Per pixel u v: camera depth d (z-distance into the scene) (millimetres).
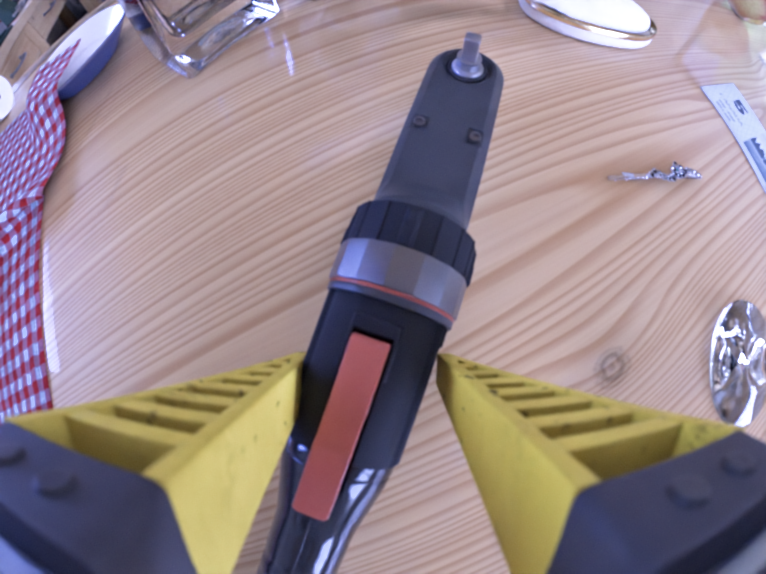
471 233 119
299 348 114
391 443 77
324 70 140
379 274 79
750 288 106
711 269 110
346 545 79
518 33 142
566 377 106
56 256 130
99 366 116
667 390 101
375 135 130
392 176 96
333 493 67
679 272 111
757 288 105
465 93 102
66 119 156
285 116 135
